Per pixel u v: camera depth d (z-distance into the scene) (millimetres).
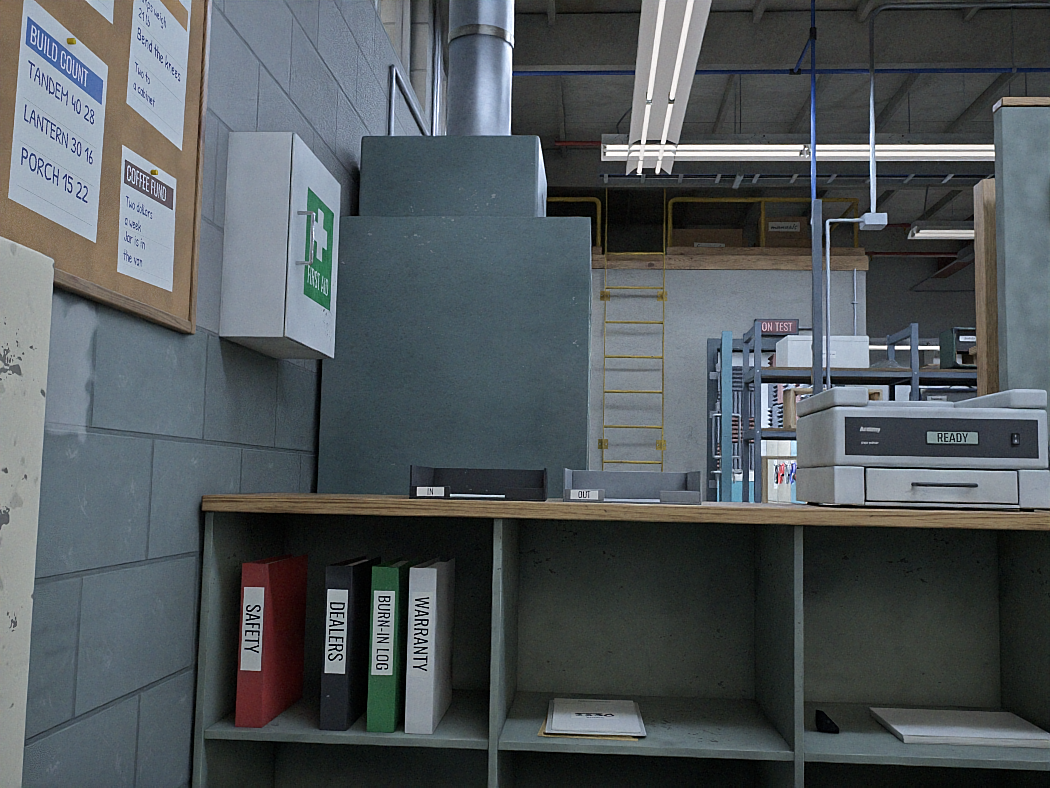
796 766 1699
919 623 2115
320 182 2083
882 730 1870
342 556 2206
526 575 2177
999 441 1769
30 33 1226
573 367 2479
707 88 7099
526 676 2158
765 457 6148
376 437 2494
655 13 4266
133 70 1497
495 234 2521
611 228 10800
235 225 1900
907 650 2112
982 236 2423
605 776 2129
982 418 1775
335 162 2697
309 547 2213
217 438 1884
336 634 1799
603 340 7964
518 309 2500
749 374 6368
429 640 1787
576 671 2152
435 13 4232
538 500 1801
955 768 2085
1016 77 6590
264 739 1765
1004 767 1682
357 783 2160
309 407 2486
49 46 1268
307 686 2159
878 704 2095
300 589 2025
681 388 7891
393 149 2797
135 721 1563
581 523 2179
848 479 1780
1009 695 2047
